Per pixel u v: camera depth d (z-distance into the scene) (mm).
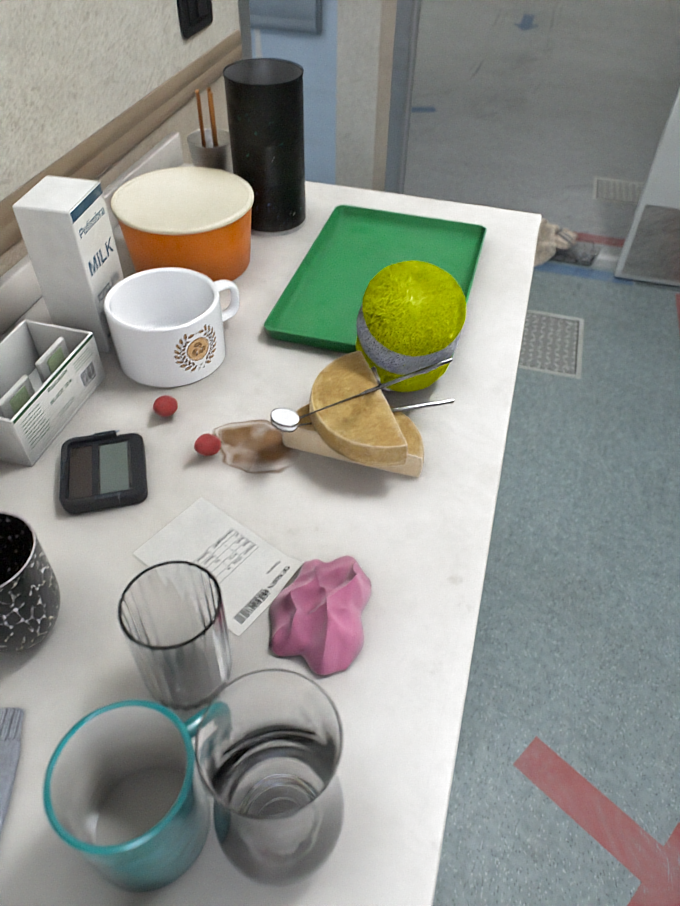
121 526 604
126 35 935
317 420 629
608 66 4334
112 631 532
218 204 841
